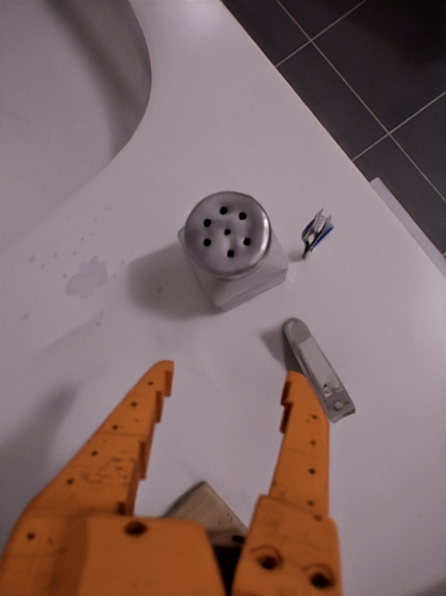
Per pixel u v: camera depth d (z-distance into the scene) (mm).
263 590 89
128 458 126
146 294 325
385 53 1212
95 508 110
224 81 335
